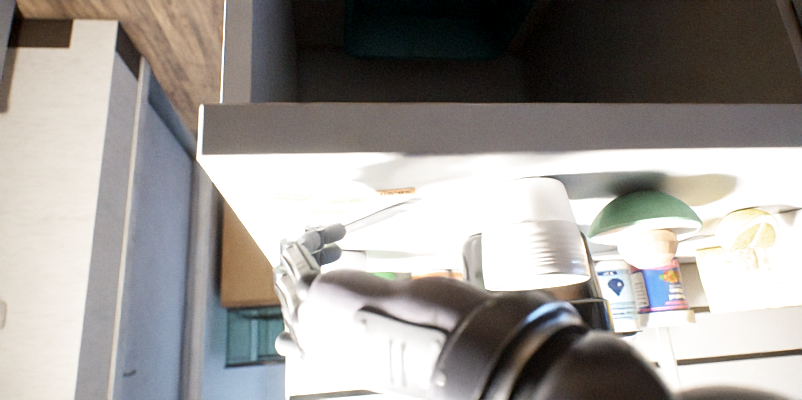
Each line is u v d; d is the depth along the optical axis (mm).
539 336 147
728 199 387
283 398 4489
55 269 1221
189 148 2363
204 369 2276
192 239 2382
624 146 266
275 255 470
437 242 468
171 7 1410
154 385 1876
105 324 1315
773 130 285
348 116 248
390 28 750
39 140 1310
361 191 296
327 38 801
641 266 330
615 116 272
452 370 149
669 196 320
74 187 1286
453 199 328
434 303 176
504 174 285
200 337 2267
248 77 296
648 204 309
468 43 765
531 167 276
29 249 1226
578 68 679
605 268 675
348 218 355
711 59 446
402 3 726
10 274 1203
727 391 118
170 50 1605
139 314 1748
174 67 1700
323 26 770
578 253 279
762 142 281
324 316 195
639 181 319
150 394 1832
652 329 747
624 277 674
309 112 246
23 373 1144
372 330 183
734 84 421
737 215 417
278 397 4486
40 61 1376
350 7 628
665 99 507
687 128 276
